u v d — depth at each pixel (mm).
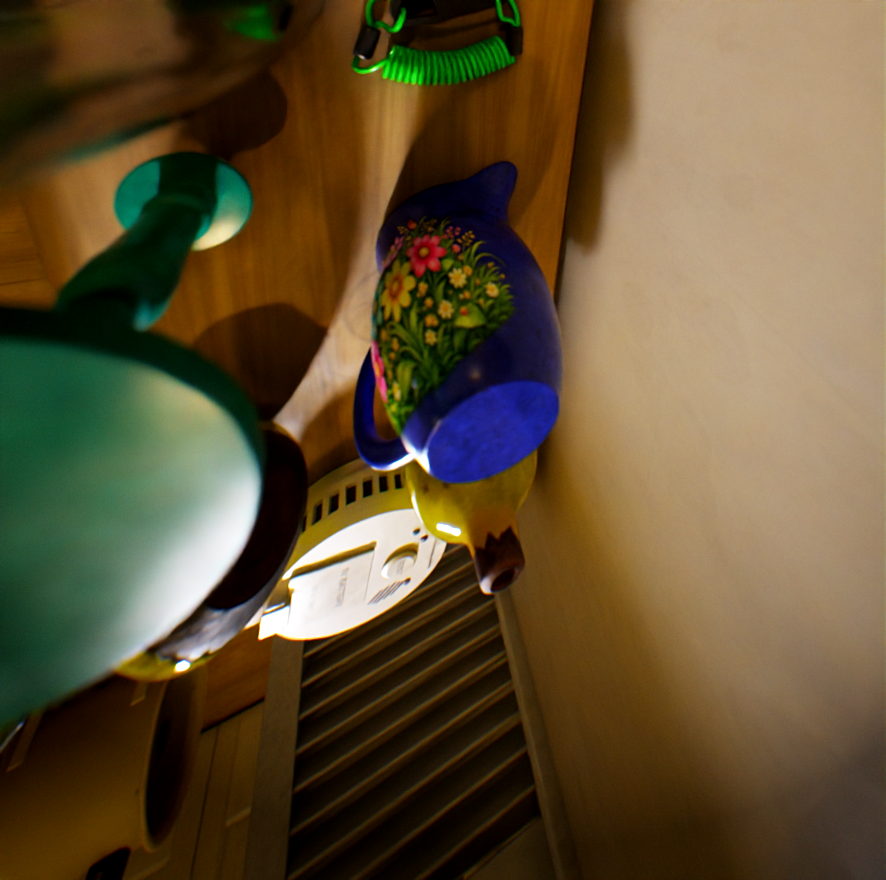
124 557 76
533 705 445
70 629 76
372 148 229
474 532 226
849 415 143
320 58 204
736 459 189
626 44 255
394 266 198
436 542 305
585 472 326
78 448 66
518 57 246
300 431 273
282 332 245
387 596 303
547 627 412
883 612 136
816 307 153
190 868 1278
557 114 270
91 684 1254
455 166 253
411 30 217
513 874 402
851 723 146
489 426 156
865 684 142
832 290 147
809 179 153
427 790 455
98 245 193
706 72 197
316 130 215
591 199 302
